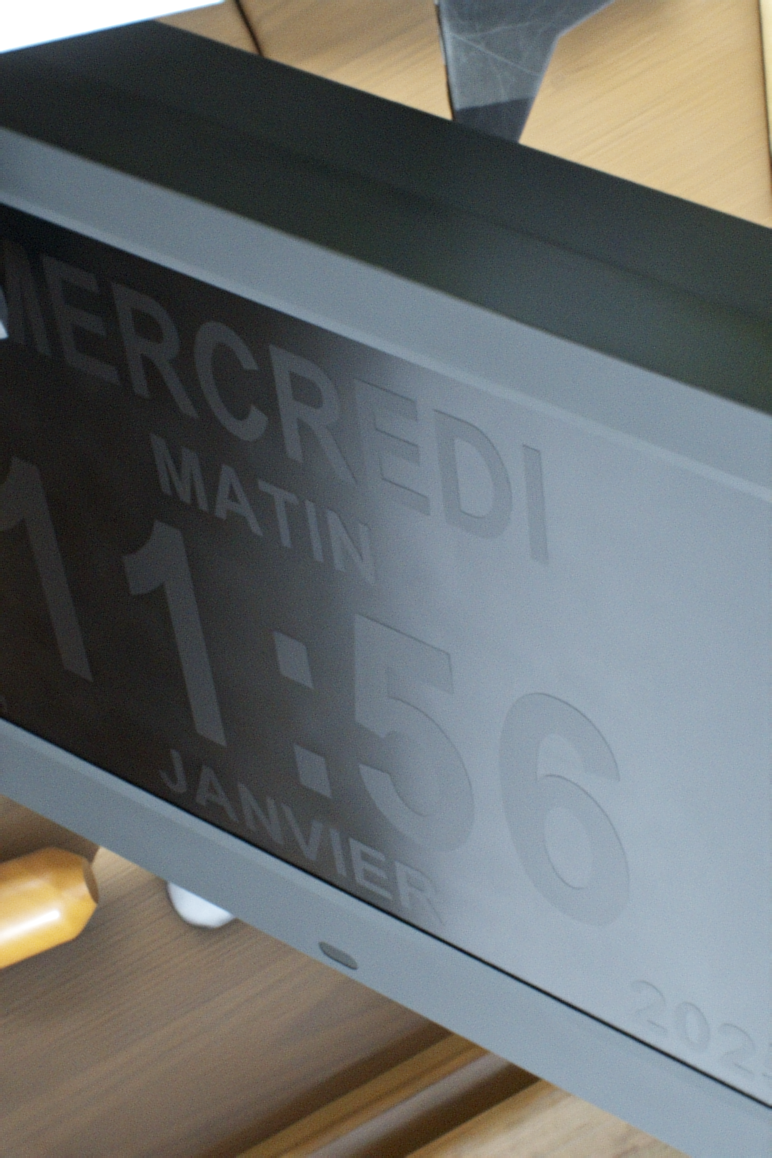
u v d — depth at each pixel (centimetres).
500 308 34.2
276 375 38.2
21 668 49.0
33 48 39.3
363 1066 69.0
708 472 33.8
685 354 33.3
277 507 40.4
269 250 36.2
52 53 39.2
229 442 40.0
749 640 35.7
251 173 36.7
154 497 42.3
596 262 34.7
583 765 40.0
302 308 36.6
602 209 35.4
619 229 35.1
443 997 47.3
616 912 42.2
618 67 69.1
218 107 37.8
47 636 47.6
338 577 40.7
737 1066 43.1
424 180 36.2
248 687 44.5
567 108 69.1
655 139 69.1
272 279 36.6
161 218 37.2
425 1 69.1
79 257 39.2
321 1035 69.0
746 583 34.9
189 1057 69.0
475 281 34.7
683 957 41.9
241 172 36.8
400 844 44.9
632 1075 45.1
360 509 39.1
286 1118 69.0
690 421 33.3
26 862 67.1
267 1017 69.0
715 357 33.2
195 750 47.1
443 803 43.2
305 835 46.7
